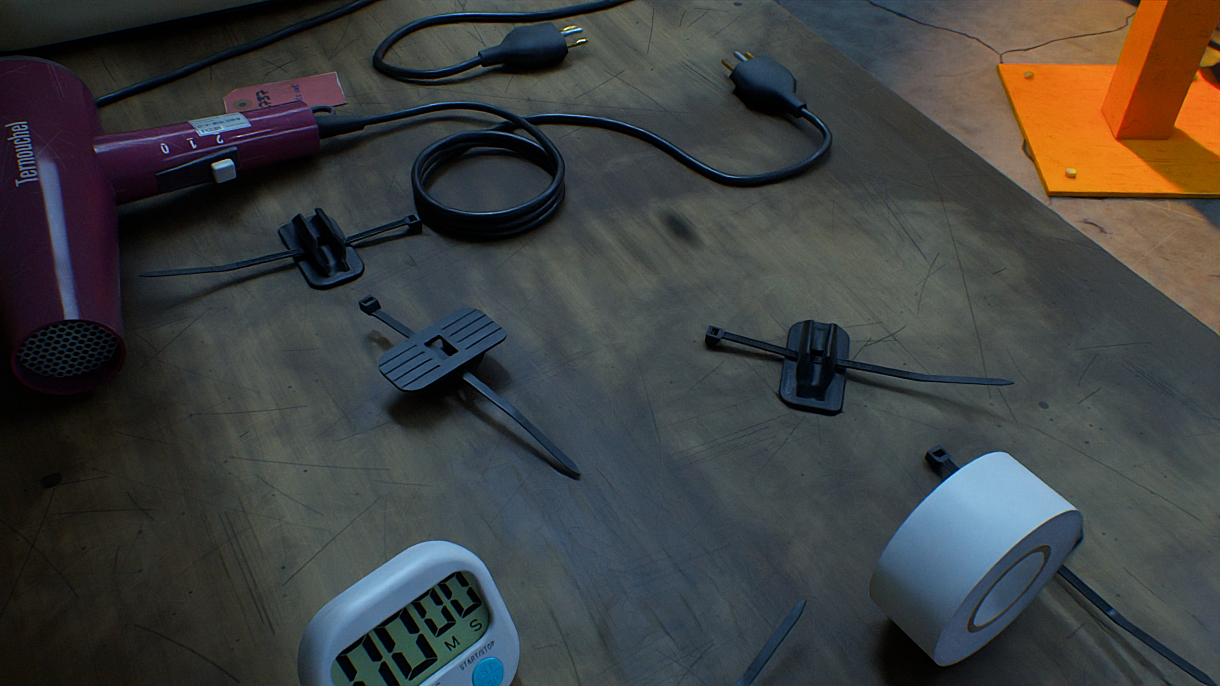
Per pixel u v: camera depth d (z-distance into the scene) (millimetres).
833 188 709
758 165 725
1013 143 2257
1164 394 591
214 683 472
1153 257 2021
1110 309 635
